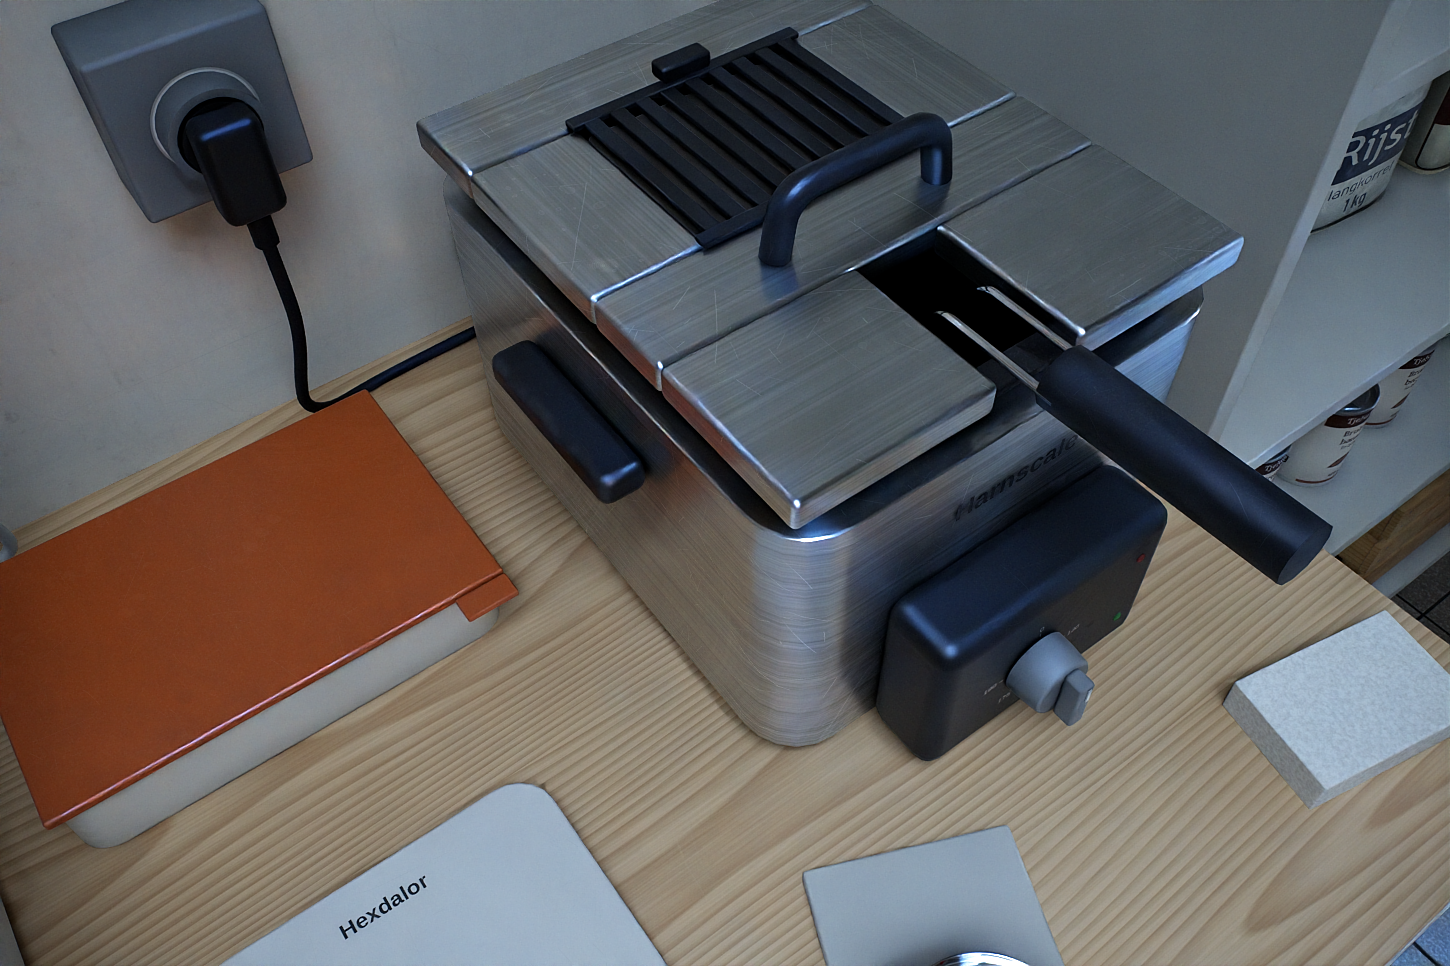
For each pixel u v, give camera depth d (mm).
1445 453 1272
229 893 562
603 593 663
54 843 579
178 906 559
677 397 471
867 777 592
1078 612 559
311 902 558
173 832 581
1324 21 558
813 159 563
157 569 616
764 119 583
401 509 637
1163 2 624
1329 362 900
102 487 719
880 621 534
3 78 550
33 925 554
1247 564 666
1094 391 446
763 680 546
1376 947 536
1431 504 1467
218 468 657
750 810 582
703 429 465
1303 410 871
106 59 529
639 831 577
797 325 487
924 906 543
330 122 660
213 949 546
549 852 552
